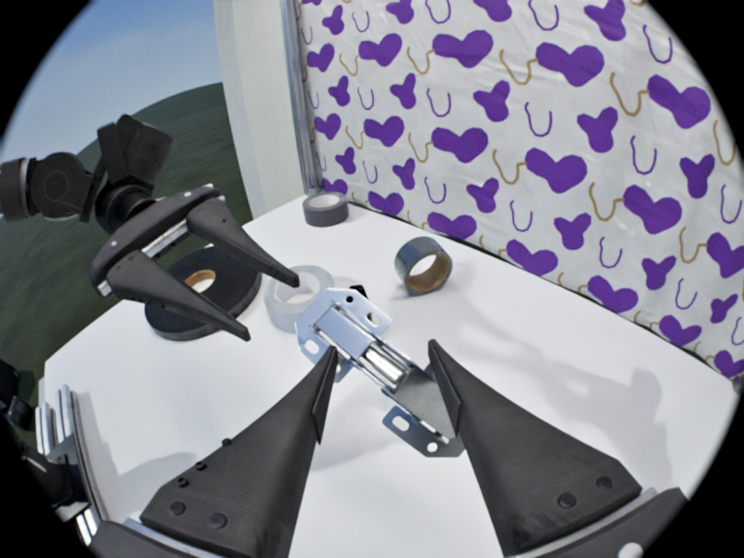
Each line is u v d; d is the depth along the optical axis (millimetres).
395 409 146
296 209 818
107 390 347
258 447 68
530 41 307
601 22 199
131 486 228
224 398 363
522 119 406
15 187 94
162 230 188
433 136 534
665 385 284
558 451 53
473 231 616
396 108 565
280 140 1051
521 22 294
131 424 307
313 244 663
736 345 203
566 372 357
